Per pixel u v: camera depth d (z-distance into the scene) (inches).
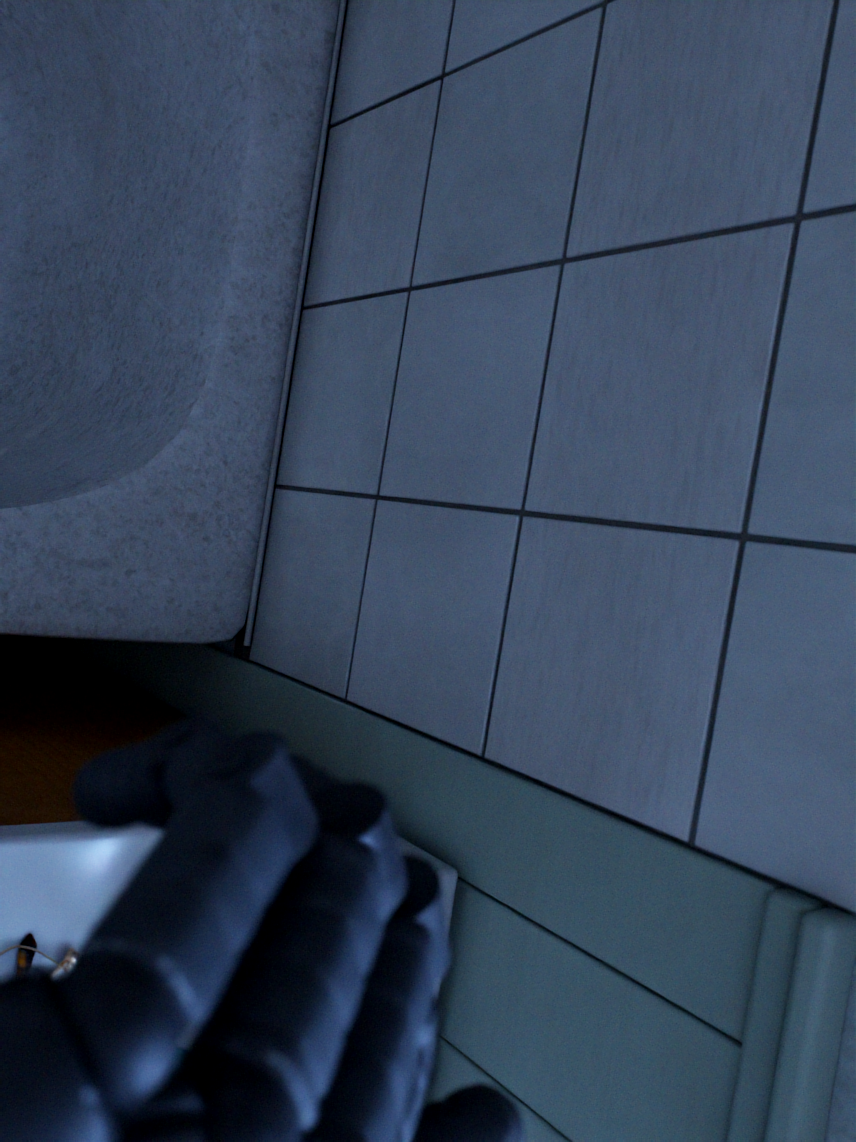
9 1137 2.84
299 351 31.66
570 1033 19.82
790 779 16.76
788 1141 15.45
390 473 26.98
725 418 18.53
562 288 22.36
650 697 19.24
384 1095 4.15
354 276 29.49
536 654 21.82
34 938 19.42
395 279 27.75
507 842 21.77
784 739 16.92
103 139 37.11
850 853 15.82
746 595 17.79
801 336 17.44
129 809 4.81
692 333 19.34
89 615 28.84
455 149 26.12
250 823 3.89
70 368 37.33
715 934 17.44
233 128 30.80
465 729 23.44
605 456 20.81
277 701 30.26
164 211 33.72
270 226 30.85
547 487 22.09
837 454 16.68
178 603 30.55
